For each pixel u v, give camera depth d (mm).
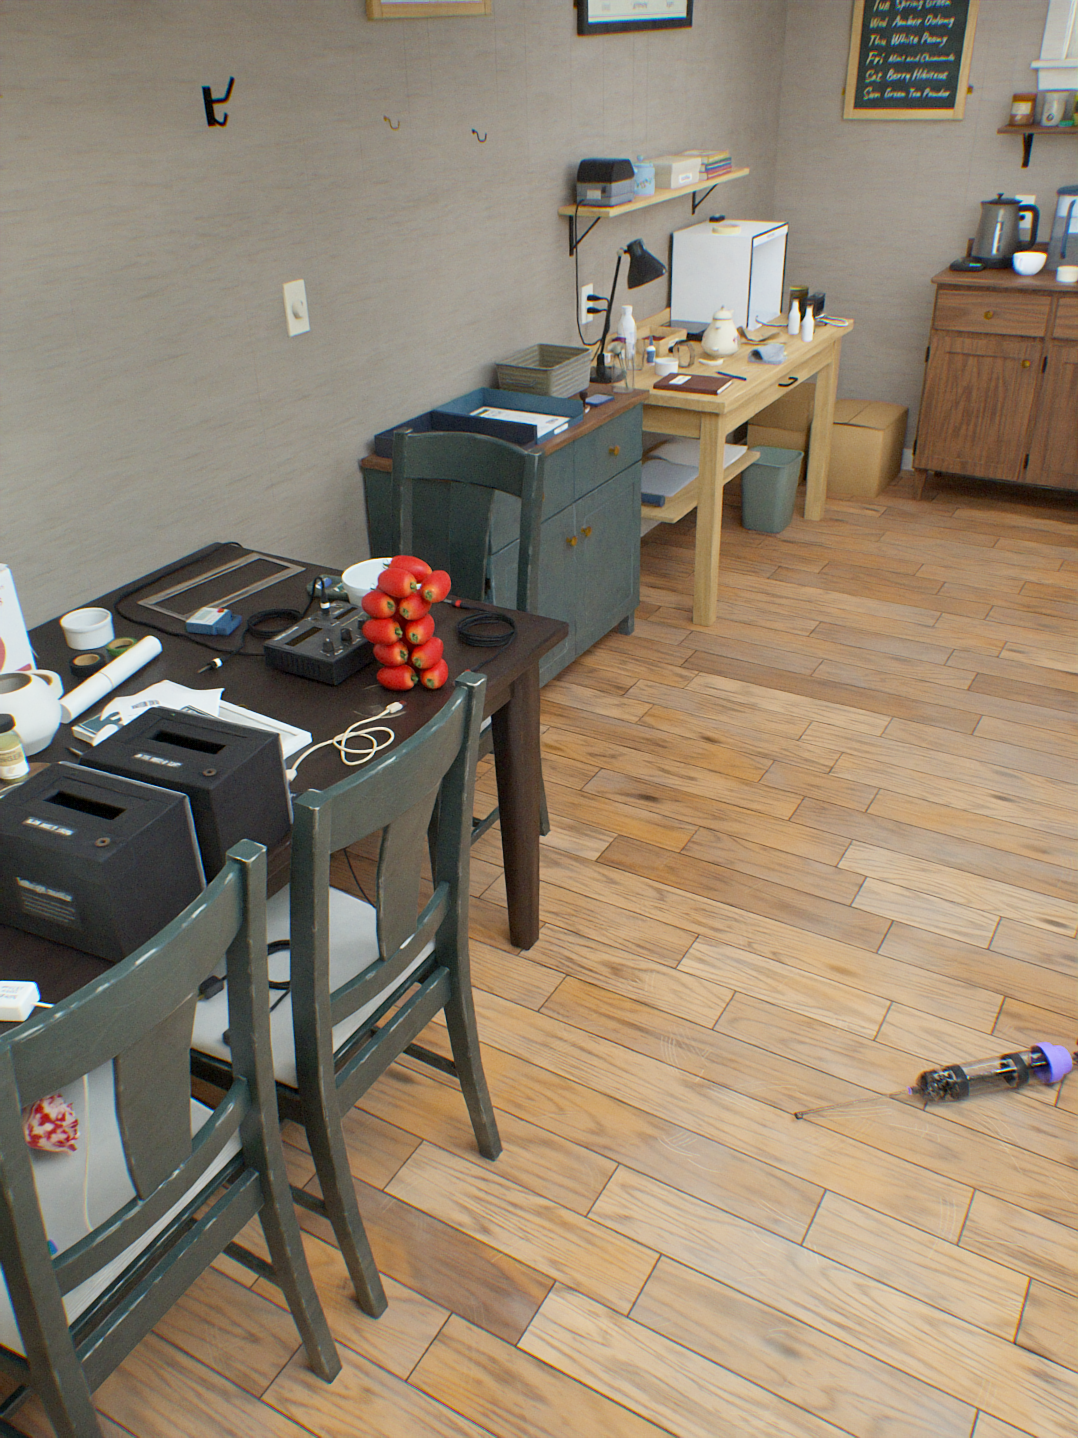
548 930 2726
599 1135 2228
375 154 2930
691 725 3489
